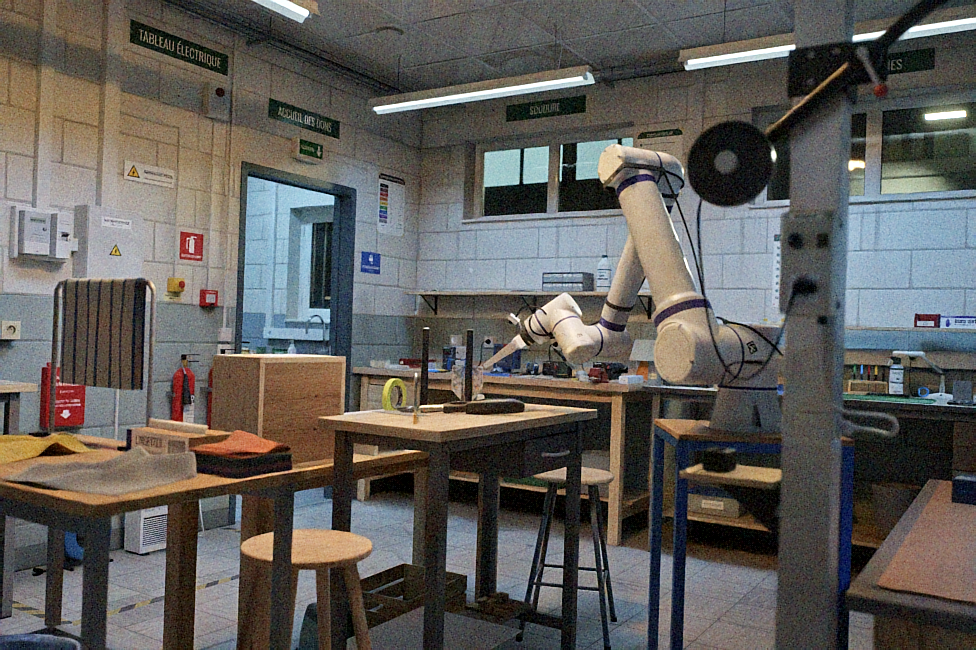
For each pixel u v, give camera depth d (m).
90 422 4.124
